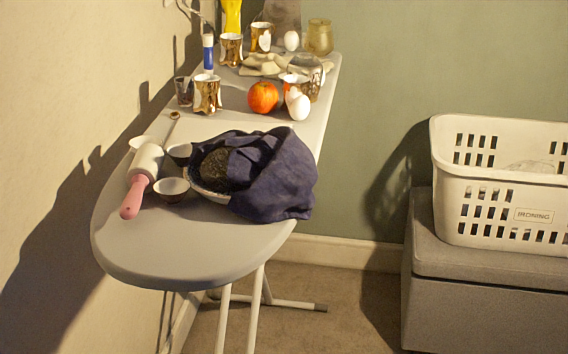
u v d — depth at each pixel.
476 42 2.166
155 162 1.241
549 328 2.023
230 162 1.193
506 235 1.974
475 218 1.957
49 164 1.180
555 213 1.909
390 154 2.381
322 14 2.196
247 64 1.826
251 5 2.215
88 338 1.433
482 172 1.856
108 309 1.534
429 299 2.037
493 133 2.199
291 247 2.594
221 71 1.813
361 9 2.171
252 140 1.260
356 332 2.279
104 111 1.400
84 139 1.315
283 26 2.038
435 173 2.054
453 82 2.235
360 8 2.170
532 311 2.004
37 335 1.198
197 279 1.014
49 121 1.165
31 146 1.111
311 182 1.192
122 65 1.475
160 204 1.197
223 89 1.697
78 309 1.366
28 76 1.079
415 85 2.257
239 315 2.336
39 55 1.108
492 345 2.080
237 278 1.047
